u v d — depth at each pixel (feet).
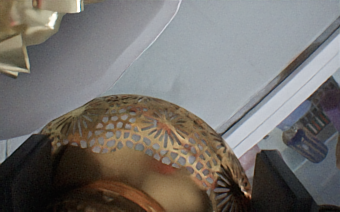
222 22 1.207
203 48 1.187
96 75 0.425
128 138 0.412
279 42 0.996
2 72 0.406
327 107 2.961
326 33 0.903
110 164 0.402
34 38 0.370
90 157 0.409
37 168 0.358
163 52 1.313
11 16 0.352
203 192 0.387
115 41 0.424
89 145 0.418
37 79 0.432
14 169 0.308
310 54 0.897
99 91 0.426
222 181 0.399
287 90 0.909
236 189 0.404
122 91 1.324
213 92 1.039
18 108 0.420
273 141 3.528
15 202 0.292
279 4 1.087
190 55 1.207
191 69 1.161
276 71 0.925
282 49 0.974
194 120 0.458
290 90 0.914
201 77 1.109
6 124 0.408
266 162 0.383
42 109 0.416
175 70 1.208
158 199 0.383
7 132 0.408
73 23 0.457
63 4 0.325
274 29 1.038
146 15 0.416
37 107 0.417
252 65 1.008
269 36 1.034
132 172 0.396
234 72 1.036
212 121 0.974
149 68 1.307
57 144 0.432
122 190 0.379
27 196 0.324
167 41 1.339
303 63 0.901
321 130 3.392
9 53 0.328
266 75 0.955
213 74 1.084
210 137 0.439
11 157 0.328
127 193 0.377
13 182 0.290
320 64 0.911
